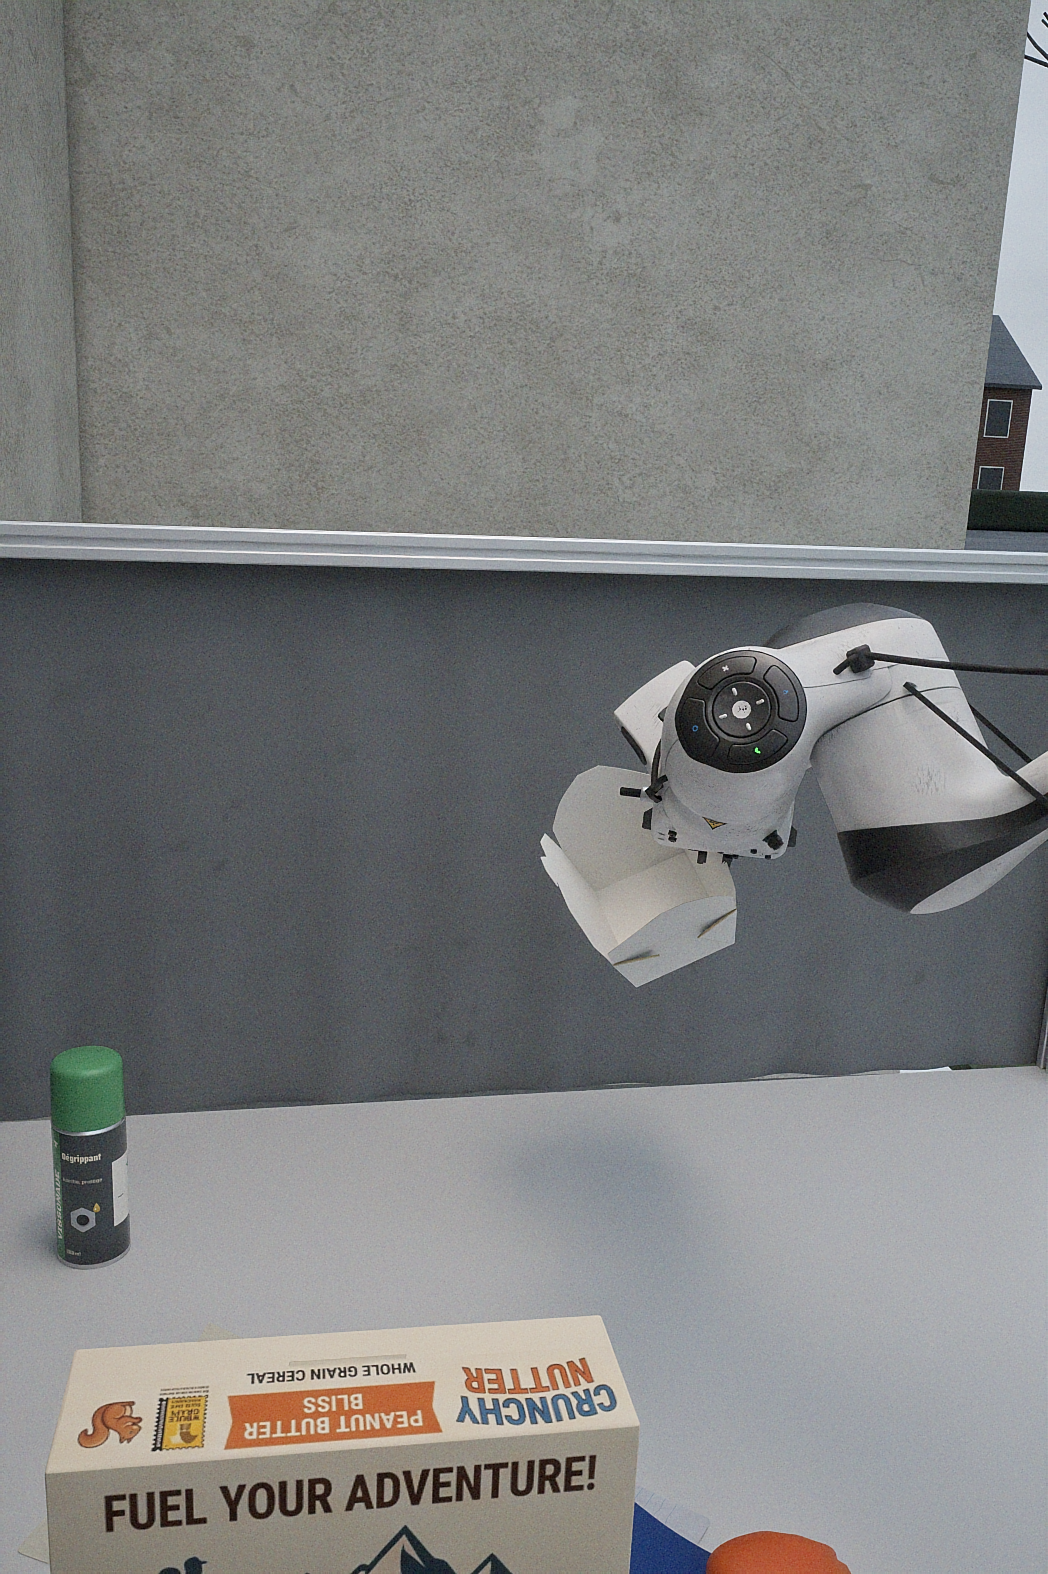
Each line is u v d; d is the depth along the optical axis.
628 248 2.659
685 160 2.635
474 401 2.684
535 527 2.768
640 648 1.280
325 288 2.584
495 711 1.267
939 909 0.748
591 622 1.262
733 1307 1.028
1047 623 1.361
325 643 1.219
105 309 2.529
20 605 1.158
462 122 2.550
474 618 1.239
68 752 1.201
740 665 0.716
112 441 2.589
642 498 2.790
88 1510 0.436
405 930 1.310
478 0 2.502
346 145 2.527
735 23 2.587
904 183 2.717
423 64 2.514
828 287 2.744
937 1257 1.106
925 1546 0.803
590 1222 1.136
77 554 1.124
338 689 1.231
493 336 2.658
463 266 2.616
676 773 0.753
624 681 1.285
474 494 2.730
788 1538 0.710
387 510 2.709
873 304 2.768
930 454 2.870
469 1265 1.068
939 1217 1.166
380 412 2.659
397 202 2.567
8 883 1.214
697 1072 1.404
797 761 0.718
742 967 1.385
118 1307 0.997
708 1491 0.839
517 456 2.725
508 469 2.729
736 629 1.292
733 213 2.676
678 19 2.568
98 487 2.606
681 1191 1.192
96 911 1.241
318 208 2.546
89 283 2.513
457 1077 1.355
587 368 2.705
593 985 1.361
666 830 0.934
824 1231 1.137
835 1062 1.435
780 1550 0.701
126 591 1.174
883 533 2.897
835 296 2.751
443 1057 1.347
